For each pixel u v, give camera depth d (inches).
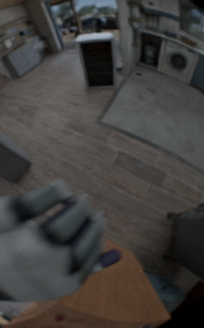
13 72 99.41
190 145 41.33
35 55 100.66
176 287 7.81
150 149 46.00
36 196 2.30
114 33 142.15
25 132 65.39
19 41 83.32
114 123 54.90
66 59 100.24
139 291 8.28
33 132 63.78
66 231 2.14
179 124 46.82
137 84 63.70
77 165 50.44
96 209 41.70
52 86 79.76
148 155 45.23
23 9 49.43
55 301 5.65
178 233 23.07
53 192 2.70
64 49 117.60
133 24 36.70
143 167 43.87
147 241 31.82
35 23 77.11
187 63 41.11
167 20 26.34
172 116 49.49
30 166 55.30
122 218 38.17
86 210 3.09
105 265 2.79
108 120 56.29
